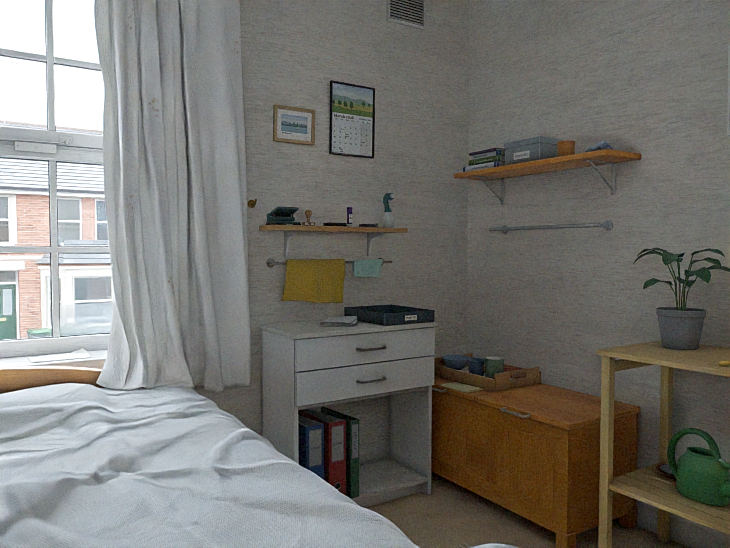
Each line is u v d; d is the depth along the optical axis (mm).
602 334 2442
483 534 2237
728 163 2015
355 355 2344
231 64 2265
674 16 2161
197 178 2168
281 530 983
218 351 2223
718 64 2036
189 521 994
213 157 2271
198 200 2170
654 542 2177
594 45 2444
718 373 1648
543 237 2689
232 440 1425
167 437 1440
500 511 2434
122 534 970
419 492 2623
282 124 2504
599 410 2226
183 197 2198
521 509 2256
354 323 2393
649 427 2277
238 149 2297
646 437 2288
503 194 2883
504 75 2867
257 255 2476
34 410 1541
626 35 2322
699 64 2089
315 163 2609
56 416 1557
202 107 2235
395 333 2447
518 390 2543
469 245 3100
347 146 2685
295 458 2238
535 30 2702
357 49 2706
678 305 2171
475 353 3080
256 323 2484
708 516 1737
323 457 2299
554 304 2645
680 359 1796
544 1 2655
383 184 2809
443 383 2675
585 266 2504
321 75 2610
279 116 2494
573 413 2184
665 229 2207
